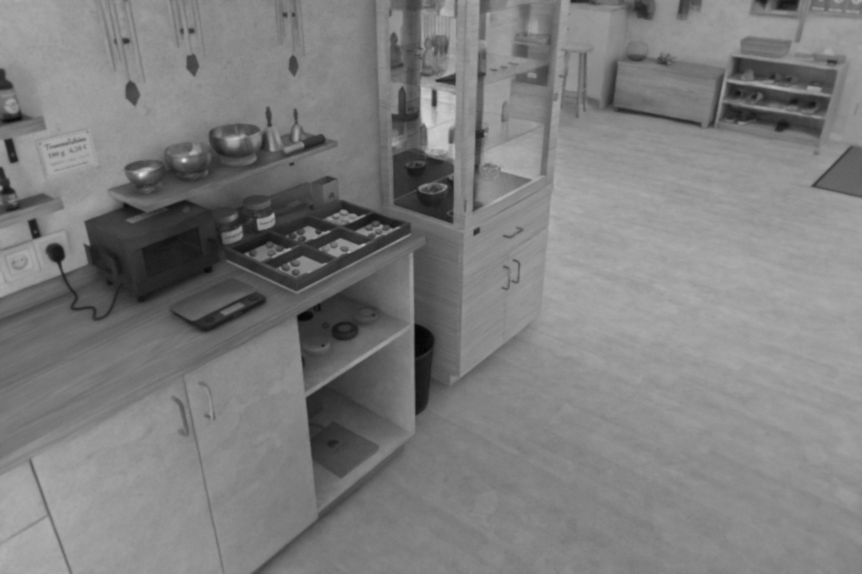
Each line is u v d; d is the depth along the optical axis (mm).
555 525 2355
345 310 2436
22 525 1437
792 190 4977
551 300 3635
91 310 1800
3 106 1571
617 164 5423
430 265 2770
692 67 6272
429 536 2312
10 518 1412
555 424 2797
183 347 1658
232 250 2006
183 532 1802
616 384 3024
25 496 1423
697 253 4112
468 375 3074
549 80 2826
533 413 2854
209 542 1890
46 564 1511
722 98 6113
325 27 2323
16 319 1761
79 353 1635
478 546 2278
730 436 2742
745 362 3170
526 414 2849
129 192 1880
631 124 6340
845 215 4602
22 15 1614
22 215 1653
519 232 2857
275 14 2154
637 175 5219
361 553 2251
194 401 1696
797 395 2966
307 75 2326
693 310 3557
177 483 1734
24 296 1789
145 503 1674
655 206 4714
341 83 2456
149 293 1876
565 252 4113
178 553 1811
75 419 1434
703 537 2315
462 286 2709
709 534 2325
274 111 2265
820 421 2822
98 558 1615
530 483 2520
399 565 2212
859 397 2956
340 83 2453
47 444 1400
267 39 2159
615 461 2619
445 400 2923
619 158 5544
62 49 1705
